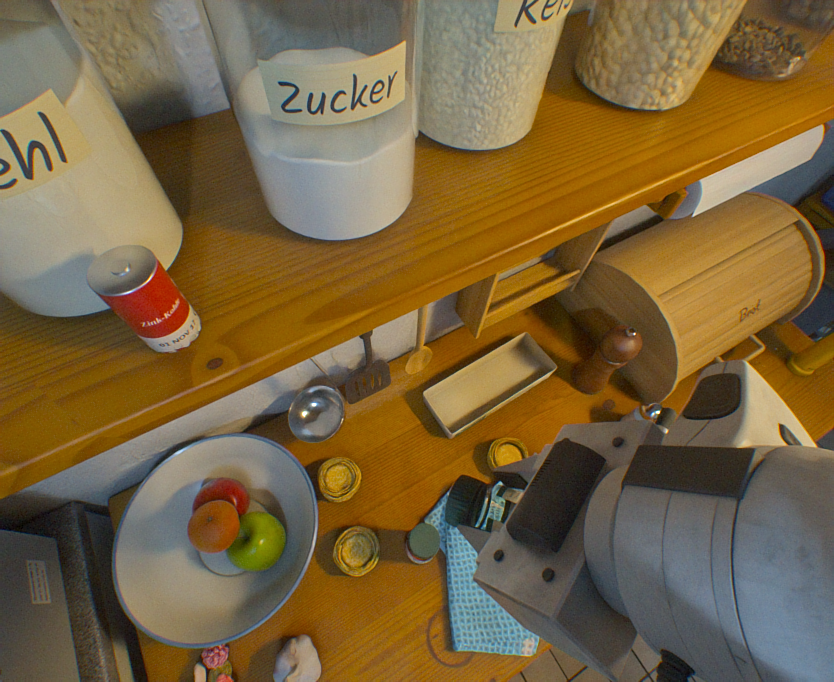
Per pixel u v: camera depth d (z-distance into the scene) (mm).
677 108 330
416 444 705
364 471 681
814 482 134
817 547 121
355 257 247
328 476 654
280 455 618
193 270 237
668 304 665
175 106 294
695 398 207
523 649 567
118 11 243
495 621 579
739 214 754
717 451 159
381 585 606
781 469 142
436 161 289
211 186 269
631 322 708
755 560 130
